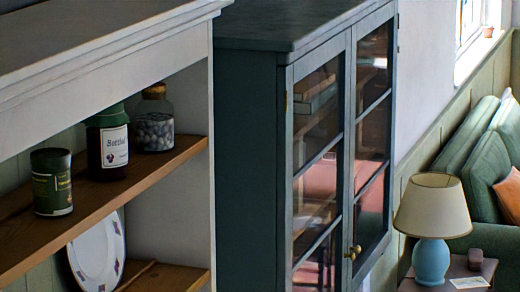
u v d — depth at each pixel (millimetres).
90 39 1717
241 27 2490
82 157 2190
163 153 2214
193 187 2371
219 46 2387
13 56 1603
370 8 2949
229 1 2266
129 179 2059
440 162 5550
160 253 2438
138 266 2419
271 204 2462
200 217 2384
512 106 6603
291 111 2433
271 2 2813
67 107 1765
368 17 2974
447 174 4928
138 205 2425
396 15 3271
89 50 1704
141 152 2221
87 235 2259
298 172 2532
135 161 2164
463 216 4797
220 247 2529
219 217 2510
